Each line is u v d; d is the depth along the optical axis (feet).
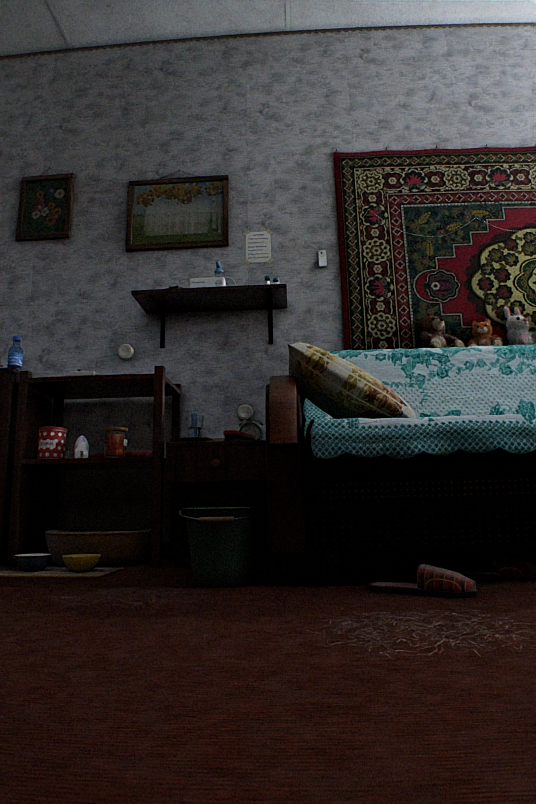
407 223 8.028
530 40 8.620
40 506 7.283
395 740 1.457
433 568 3.894
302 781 1.245
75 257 8.292
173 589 4.360
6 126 8.893
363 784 1.222
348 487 4.287
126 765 1.334
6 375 6.676
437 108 8.445
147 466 7.017
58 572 5.554
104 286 8.160
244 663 2.248
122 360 7.900
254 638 2.683
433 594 3.758
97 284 8.174
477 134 8.307
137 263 8.203
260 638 2.681
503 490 4.206
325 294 7.913
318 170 8.338
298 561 6.590
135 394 7.479
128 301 8.084
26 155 8.742
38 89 9.009
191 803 1.152
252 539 4.767
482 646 2.400
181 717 1.659
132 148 8.633
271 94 8.682
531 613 3.061
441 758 1.337
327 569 4.536
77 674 2.102
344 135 8.440
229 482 6.404
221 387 7.725
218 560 4.598
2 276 8.309
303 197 8.258
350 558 6.815
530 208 7.954
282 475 4.508
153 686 1.960
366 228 8.039
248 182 8.370
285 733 1.527
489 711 1.634
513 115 8.342
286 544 4.392
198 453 6.261
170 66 8.926
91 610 3.465
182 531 6.188
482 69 8.551
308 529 4.487
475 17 8.633
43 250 8.354
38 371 7.948
